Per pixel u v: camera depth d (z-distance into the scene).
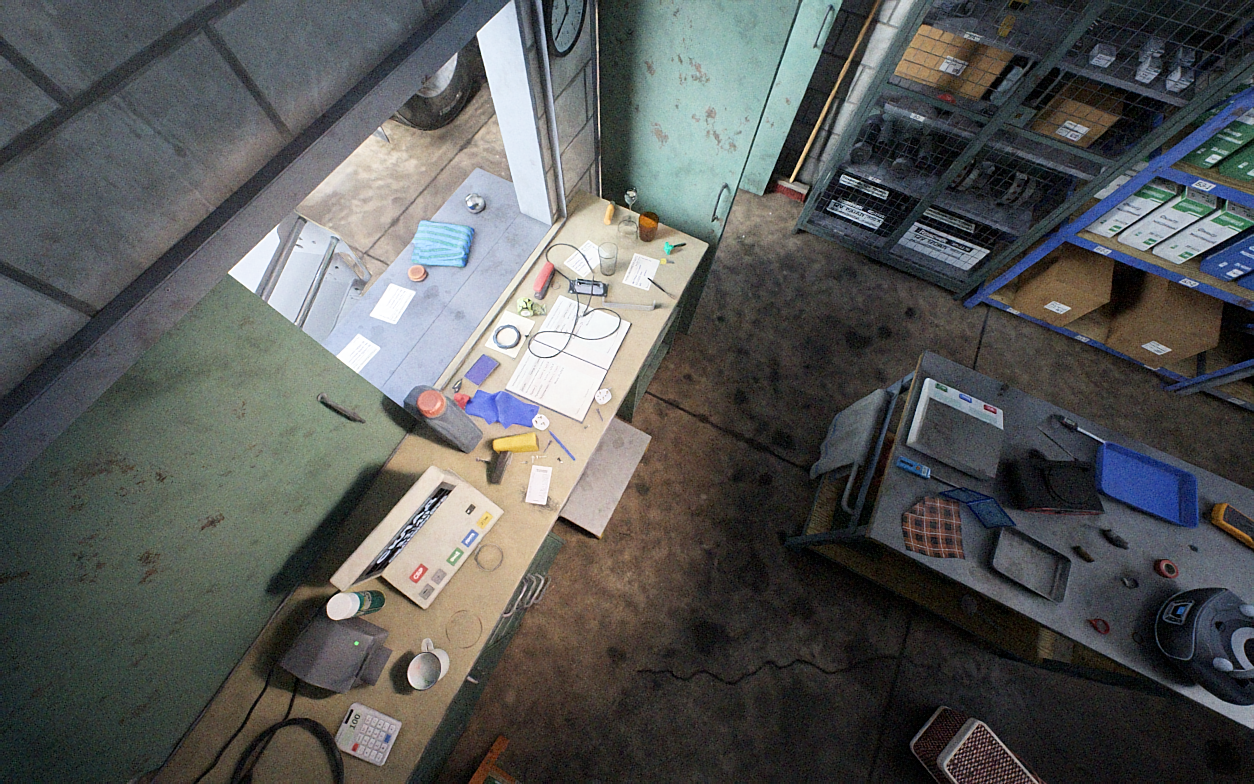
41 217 0.549
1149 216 2.071
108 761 0.971
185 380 0.758
